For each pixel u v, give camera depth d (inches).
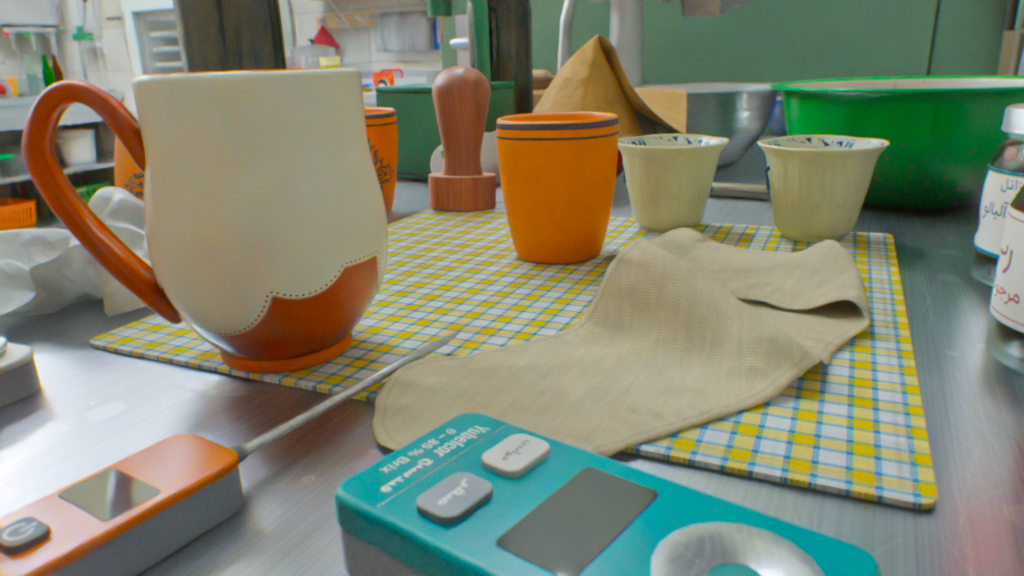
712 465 8.90
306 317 11.12
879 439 9.28
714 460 8.94
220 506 8.19
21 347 11.89
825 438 9.35
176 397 11.43
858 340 12.40
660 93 28.57
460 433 8.11
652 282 12.24
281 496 8.72
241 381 11.93
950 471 8.74
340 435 10.09
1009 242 11.20
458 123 23.37
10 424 10.75
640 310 12.30
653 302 12.15
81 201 11.27
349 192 11.09
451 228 21.62
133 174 19.33
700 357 11.31
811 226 18.27
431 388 10.86
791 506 8.18
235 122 10.02
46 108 10.45
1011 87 18.71
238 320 10.85
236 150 10.13
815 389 10.69
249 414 10.79
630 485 7.00
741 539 6.08
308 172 10.56
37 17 169.81
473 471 7.36
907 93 19.58
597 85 25.45
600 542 6.20
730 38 45.73
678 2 46.42
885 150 20.64
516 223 17.42
